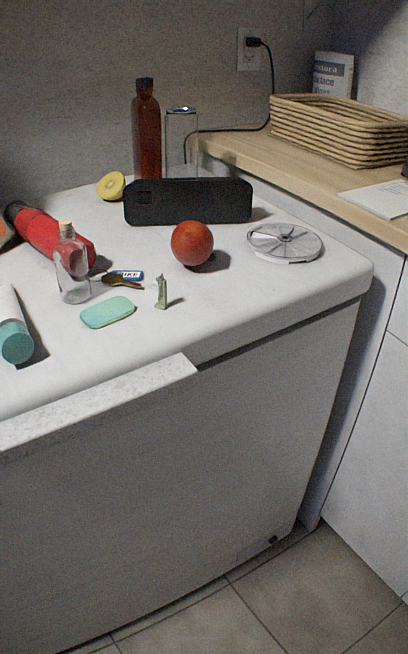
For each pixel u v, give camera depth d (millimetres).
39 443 405
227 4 884
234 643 892
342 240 745
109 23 781
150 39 848
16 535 513
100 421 436
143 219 697
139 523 655
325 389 751
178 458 614
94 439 501
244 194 686
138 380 463
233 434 660
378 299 717
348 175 791
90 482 538
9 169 841
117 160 970
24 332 429
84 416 422
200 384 554
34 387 424
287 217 744
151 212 691
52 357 459
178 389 475
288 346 618
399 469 782
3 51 700
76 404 433
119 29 800
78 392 446
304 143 906
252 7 919
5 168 835
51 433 407
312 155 884
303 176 771
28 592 602
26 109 793
